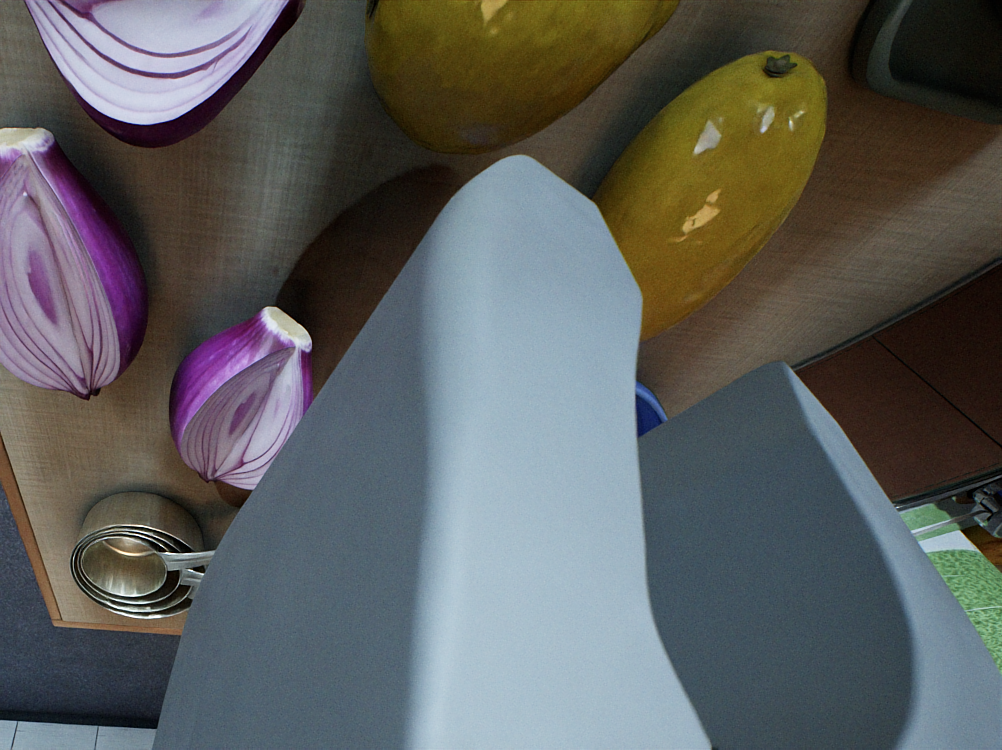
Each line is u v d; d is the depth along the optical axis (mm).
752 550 59
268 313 193
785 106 133
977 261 199
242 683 55
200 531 339
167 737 88
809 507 55
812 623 52
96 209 163
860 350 221
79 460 296
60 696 2269
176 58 128
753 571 59
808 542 55
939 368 201
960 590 221
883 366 214
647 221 154
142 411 267
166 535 305
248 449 237
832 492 54
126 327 180
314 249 202
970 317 199
